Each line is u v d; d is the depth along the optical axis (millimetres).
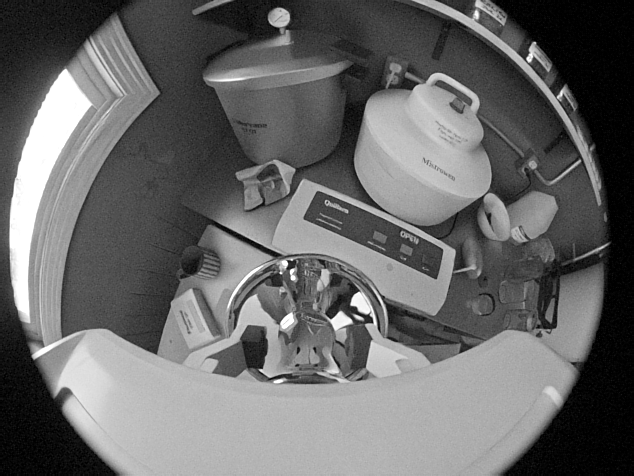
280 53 192
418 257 322
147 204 366
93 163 158
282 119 304
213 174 492
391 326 1052
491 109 240
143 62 135
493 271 386
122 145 220
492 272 385
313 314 134
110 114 144
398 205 360
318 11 215
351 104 515
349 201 356
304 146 393
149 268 439
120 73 101
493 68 131
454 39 139
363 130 331
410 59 270
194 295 405
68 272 144
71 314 141
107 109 148
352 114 546
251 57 194
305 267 136
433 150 245
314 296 139
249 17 248
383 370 65
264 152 405
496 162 367
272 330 139
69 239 138
